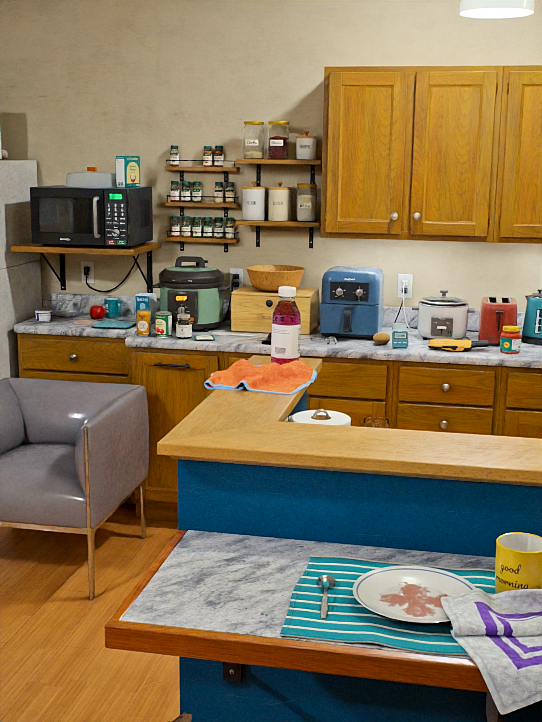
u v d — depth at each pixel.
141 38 4.739
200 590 1.588
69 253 4.573
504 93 4.169
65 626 3.622
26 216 4.865
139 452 4.255
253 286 4.590
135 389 4.242
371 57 4.542
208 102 4.739
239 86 4.692
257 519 1.812
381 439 1.819
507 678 1.343
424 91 4.213
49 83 4.879
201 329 4.647
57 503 3.774
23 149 4.979
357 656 1.395
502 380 4.122
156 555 4.271
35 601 3.820
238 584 1.612
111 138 4.874
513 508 1.709
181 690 1.921
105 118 4.859
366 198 4.365
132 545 4.376
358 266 4.758
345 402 4.260
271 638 1.433
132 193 4.530
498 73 4.157
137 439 4.216
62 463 3.974
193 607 1.528
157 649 1.458
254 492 1.802
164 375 4.411
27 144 4.969
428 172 4.287
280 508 1.798
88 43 4.797
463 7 1.737
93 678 3.266
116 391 4.296
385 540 1.770
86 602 3.817
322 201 4.422
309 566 1.677
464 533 1.737
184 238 4.836
